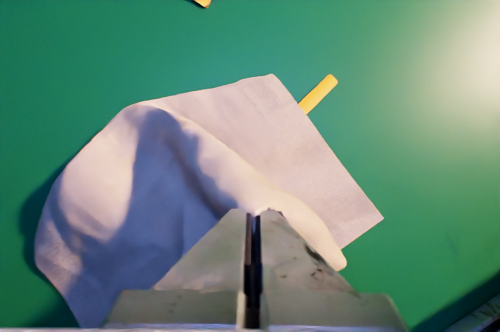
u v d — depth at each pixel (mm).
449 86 205
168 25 219
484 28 208
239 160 144
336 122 206
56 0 225
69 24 223
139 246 179
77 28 222
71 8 224
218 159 143
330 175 201
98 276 195
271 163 199
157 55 217
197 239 190
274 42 214
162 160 194
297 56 212
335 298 63
